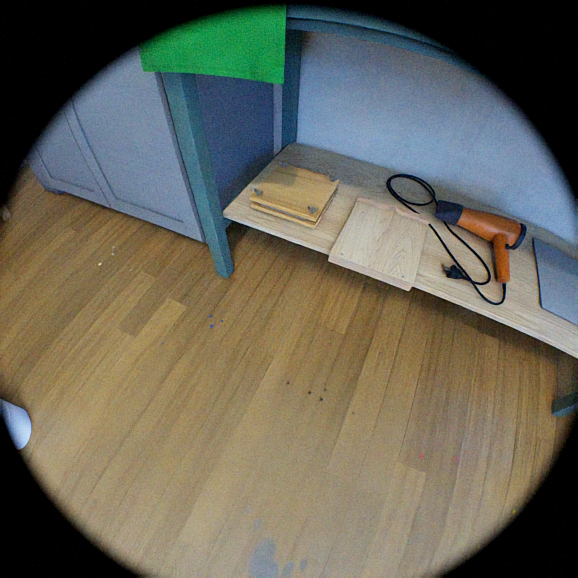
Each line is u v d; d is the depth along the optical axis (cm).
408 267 66.2
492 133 70.3
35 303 85.1
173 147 61.0
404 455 66.4
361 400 73.6
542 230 80.2
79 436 64.7
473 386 76.4
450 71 62.5
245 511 58.8
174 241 101.8
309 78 81.2
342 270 97.3
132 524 55.3
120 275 92.6
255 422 69.6
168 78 42.5
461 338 84.7
